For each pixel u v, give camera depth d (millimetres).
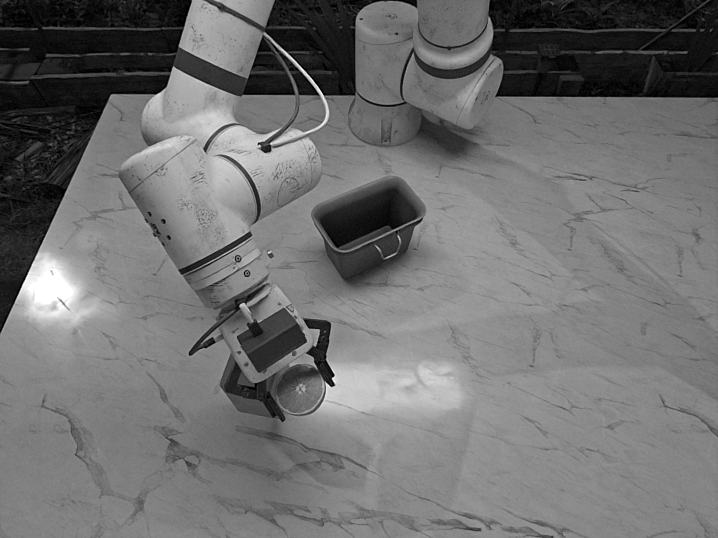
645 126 1254
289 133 641
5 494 752
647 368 879
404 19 1010
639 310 946
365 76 1076
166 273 985
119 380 857
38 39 2695
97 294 955
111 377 860
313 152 648
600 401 843
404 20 1008
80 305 941
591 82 2727
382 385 856
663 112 1287
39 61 2760
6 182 2243
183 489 758
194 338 904
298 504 747
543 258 1015
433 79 936
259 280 559
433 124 1251
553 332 918
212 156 606
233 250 544
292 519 736
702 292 971
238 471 773
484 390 852
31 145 2393
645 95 2651
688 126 1256
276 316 544
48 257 1004
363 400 840
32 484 760
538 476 773
